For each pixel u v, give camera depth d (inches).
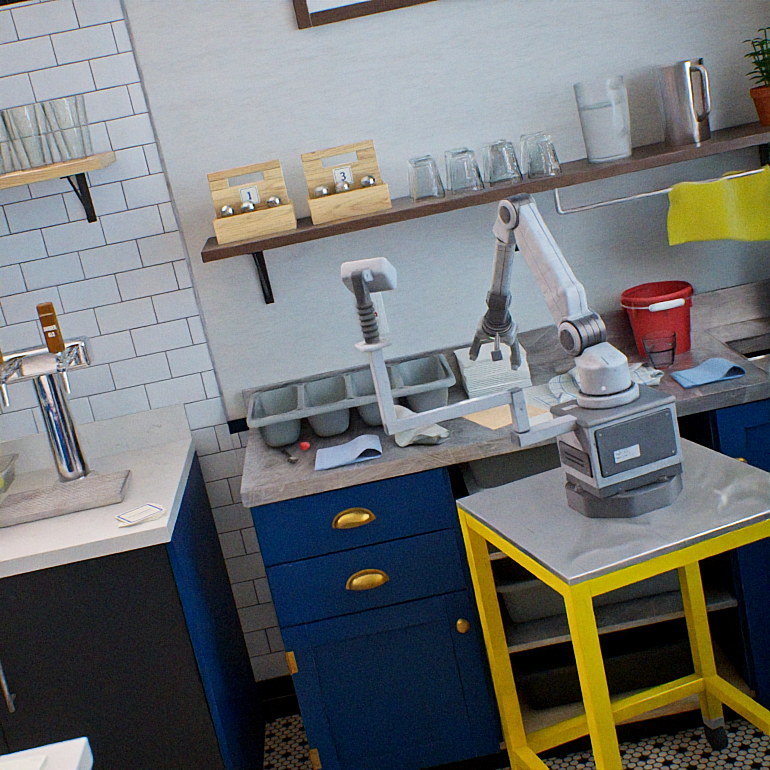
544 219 135.31
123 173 131.78
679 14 130.85
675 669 129.12
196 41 128.94
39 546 113.91
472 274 136.35
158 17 128.19
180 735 119.01
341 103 131.20
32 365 126.57
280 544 118.53
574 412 101.50
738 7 131.01
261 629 145.28
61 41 128.27
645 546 94.92
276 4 128.48
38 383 127.26
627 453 100.14
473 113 132.17
